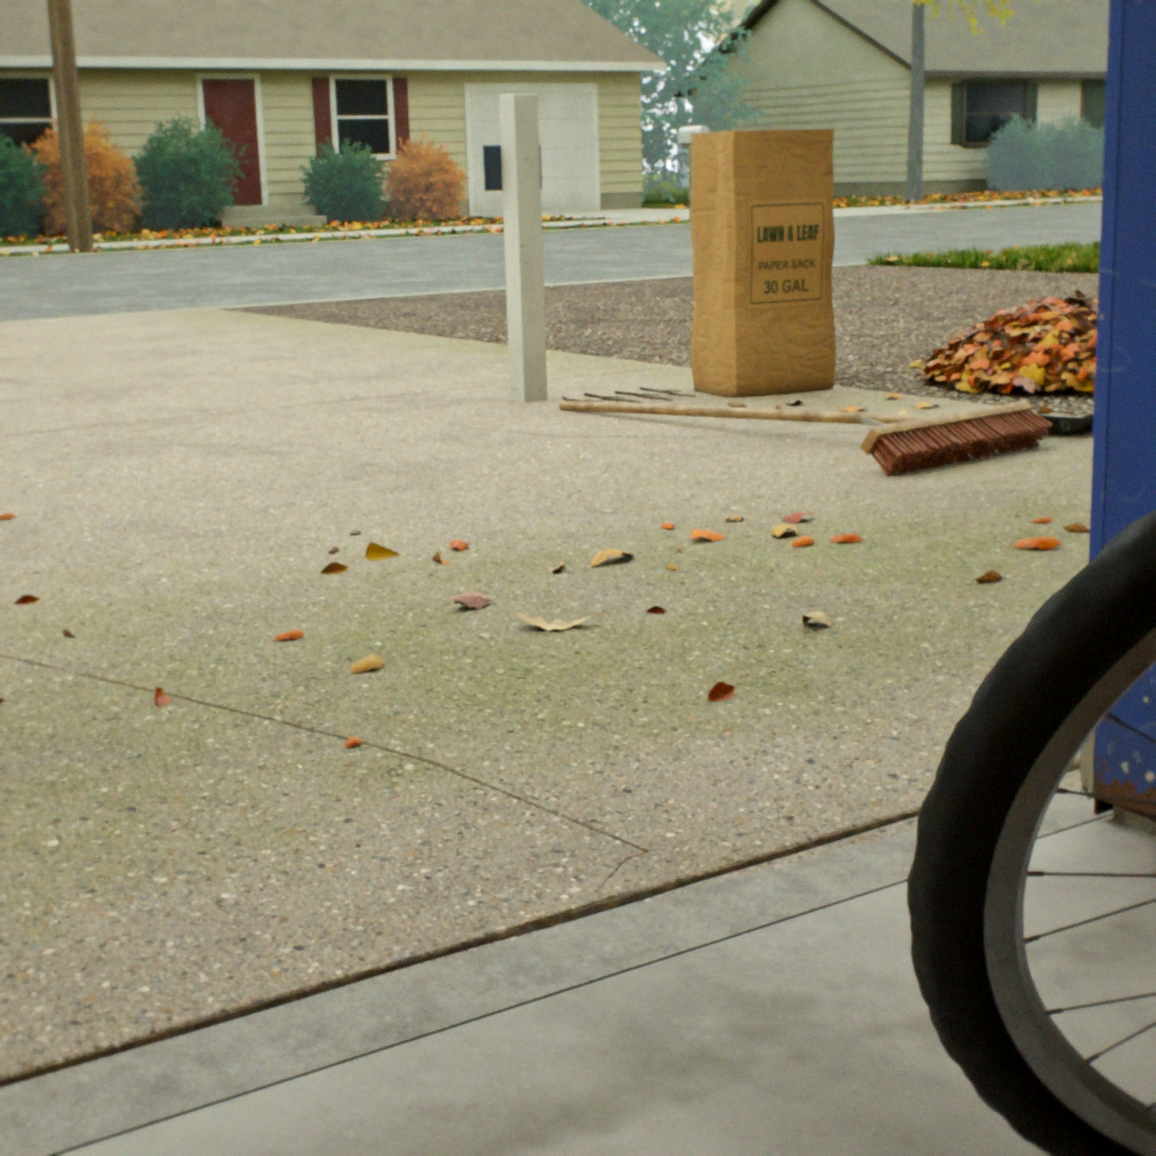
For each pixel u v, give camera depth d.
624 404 5.215
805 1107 1.372
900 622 2.811
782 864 1.851
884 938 1.667
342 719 2.391
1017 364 5.503
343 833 1.975
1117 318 1.816
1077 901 1.738
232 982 1.615
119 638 2.853
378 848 1.928
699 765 2.165
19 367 7.207
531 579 3.183
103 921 1.757
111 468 4.568
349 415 5.456
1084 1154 1.119
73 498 4.145
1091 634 0.888
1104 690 0.920
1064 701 0.910
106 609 3.050
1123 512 1.847
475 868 1.864
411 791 2.103
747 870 1.838
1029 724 0.919
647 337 7.766
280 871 1.871
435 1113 1.379
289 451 4.767
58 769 2.220
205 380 6.537
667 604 2.971
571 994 1.572
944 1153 1.303
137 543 3.604
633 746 2.244
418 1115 1.377
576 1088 1.411
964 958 1.018
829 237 5.625
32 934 1.732
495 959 1.647
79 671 2.665
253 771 2.191
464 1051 1.476
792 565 3.234
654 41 40.164
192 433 5.163
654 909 1.748
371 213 29.137
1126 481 1.837
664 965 1.624
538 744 2.263
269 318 9.391
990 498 3.818
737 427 4.968
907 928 1.688
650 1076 1.426
